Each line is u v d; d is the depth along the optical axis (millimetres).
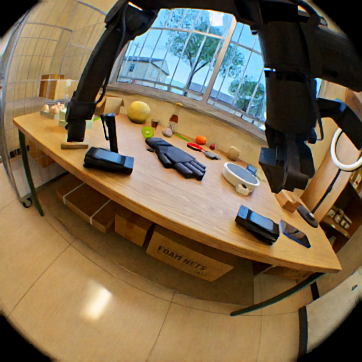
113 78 975
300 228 353
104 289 575
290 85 69
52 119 472
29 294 256
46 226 712
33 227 633
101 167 293
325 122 545
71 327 260
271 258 222
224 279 674
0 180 661
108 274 673
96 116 696
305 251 248
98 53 171
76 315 346
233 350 313
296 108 78
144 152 454
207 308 633
